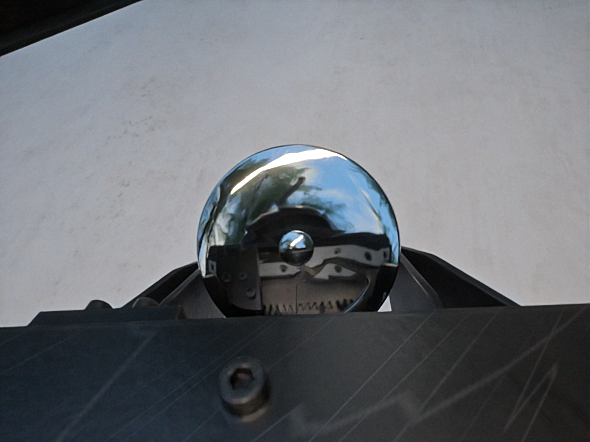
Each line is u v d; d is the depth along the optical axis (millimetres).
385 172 304
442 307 61
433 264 87
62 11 2809
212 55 467
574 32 396
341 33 460
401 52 415
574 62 363
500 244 249
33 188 348
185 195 316
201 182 324
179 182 328
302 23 491
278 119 367
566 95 334
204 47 483
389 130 335
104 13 2783
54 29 2661
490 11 447
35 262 291
